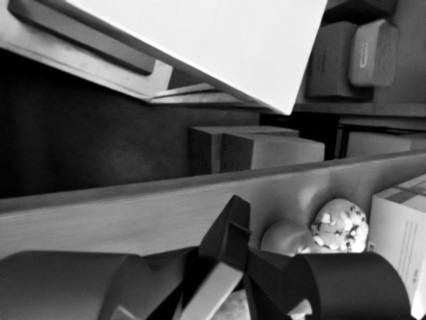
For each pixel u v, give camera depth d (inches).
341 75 38.64
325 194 11.63
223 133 34.47
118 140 37.50
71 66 28.06
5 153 30.62
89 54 28.74
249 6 8.72
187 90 20.26
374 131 34.27
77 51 28.06
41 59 26.79
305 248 8.69
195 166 42.17
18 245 5.43
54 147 33.25
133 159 39.35
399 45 47.04
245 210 4.81
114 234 6.54
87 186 36.55
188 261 3.57
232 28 8.55
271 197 9.60
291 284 2.15
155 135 40.45
